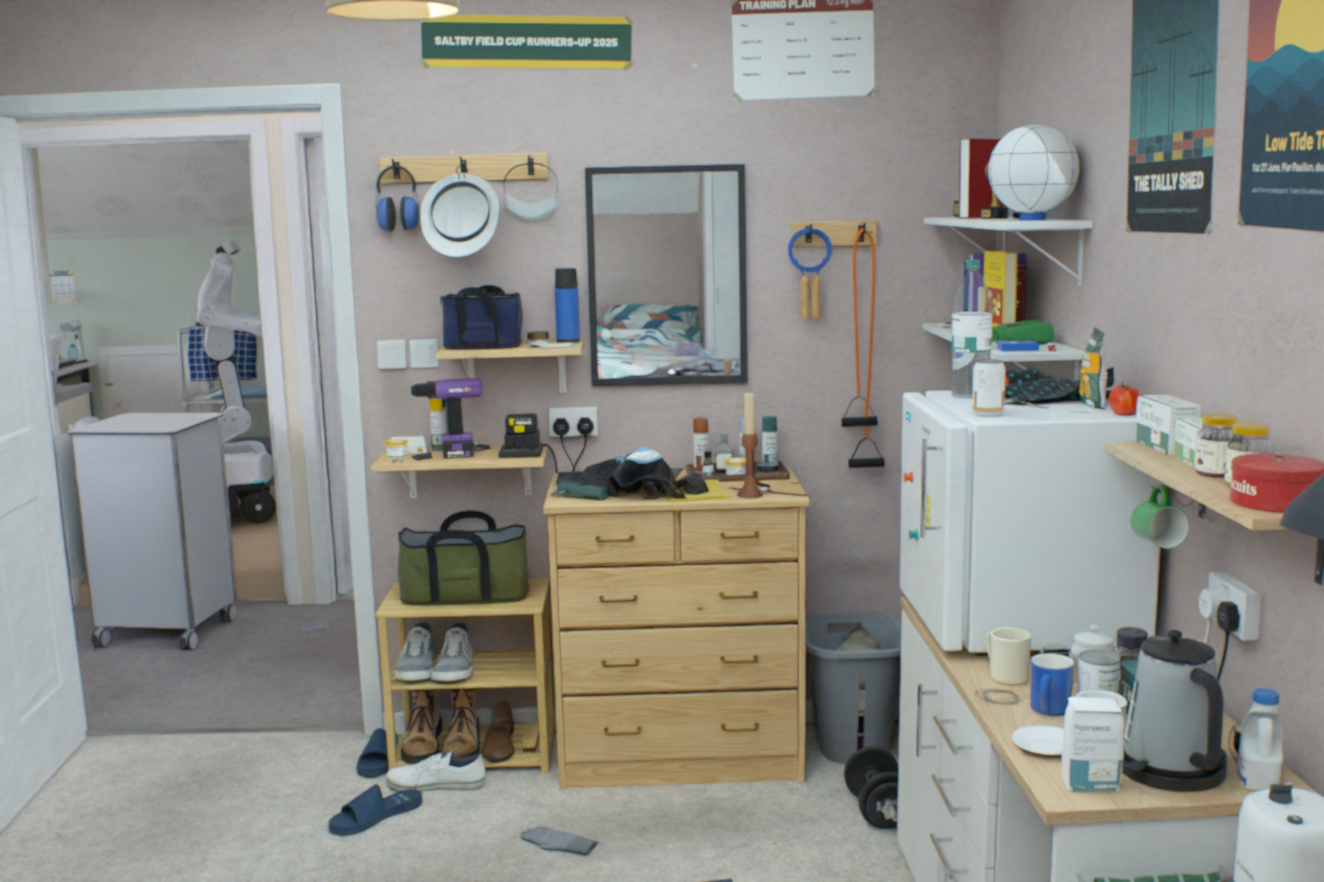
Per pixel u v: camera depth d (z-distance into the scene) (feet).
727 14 12.067
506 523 12.957
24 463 12.047
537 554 13.028
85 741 13.250
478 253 12.434
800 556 11.615
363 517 12.856
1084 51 9.900
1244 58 7.291
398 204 12.324
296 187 16.689
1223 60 7.557
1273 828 5.749
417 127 12.190
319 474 17.443
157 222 25.895
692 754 11.952
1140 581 8.554
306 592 17.794
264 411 26.860
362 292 12.476
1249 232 7.320
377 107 12.144
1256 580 7.354
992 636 8.225
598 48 12.090
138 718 13.848
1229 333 7.618
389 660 12.155
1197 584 8.158
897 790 10.987
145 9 11.909
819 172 12.373
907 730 9.955
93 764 12.687
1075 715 6.621
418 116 12.171
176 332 24.475
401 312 12.523
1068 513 8.449
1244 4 7.259
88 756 12.878
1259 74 7.109
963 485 8.393
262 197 16.701
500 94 12.153
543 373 12.676
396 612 12.019
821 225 12.417
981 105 12.290
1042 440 8.349
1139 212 8.920
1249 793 6.600
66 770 12.552
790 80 12.193
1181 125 8.173
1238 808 6.519
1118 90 9.236
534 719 13.313
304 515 17.583
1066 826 6.538
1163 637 7.026
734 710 11.879
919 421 9.152
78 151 24.022
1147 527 7.593
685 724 11.893
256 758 12.794
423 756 12.292
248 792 12.040
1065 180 9.829
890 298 12.625
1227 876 6.487
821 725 12.435
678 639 11.732
